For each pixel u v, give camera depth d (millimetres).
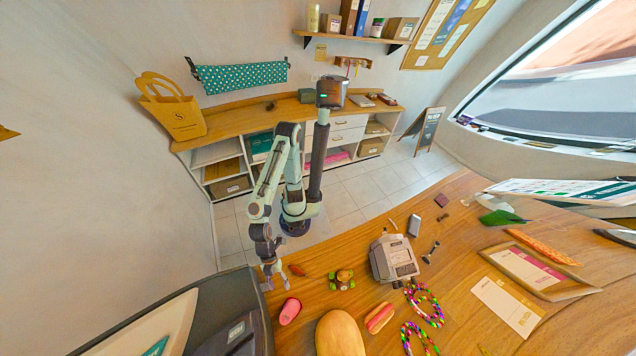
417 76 2054
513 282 625
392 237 567
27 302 479
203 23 959
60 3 884
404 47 1643
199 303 405
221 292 423
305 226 845
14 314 470
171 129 975
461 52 2097
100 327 551
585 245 777
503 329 533
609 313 626
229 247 1438
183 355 361
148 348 344
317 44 1285
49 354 498
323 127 496
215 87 1080
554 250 724
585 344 562
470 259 654
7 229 481
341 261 629
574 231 819
